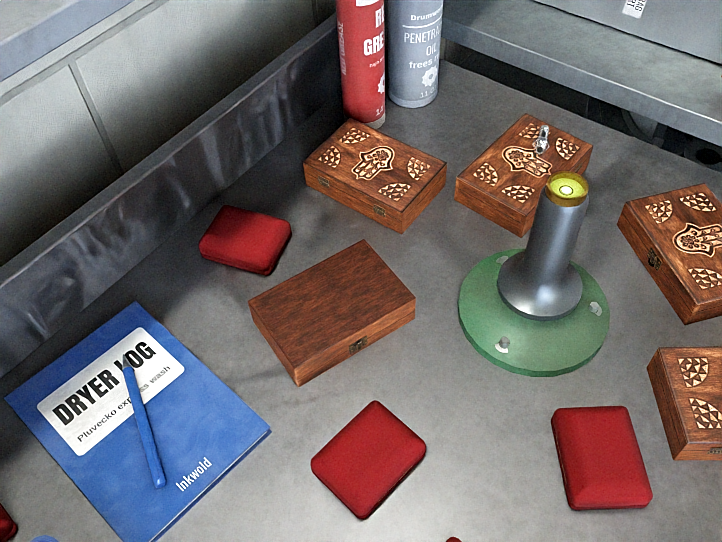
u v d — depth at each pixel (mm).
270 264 742
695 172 823
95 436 635
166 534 592
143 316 713
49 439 635
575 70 888
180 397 655
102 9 419
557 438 614
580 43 916
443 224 789
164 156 728
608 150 851
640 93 854
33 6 399
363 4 744
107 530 596
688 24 874
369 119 870
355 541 582
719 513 587
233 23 957
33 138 788
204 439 629
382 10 768
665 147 1349
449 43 1523
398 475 592
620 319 704
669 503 593
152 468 603
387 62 973
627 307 713
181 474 610
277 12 1020
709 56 878
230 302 735
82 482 610
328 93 916
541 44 919
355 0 741
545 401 653
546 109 901
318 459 594
